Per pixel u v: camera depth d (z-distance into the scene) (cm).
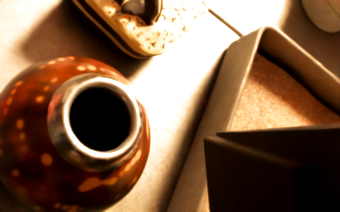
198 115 38.7
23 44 32.5
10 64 31.8
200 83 39.6
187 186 34.2
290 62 41.9
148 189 35.0
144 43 32.7
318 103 44.4
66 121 23.5
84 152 23.5
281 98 41.7
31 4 33.5
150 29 32.8
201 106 39.1
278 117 41.0
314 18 48.1
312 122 43.2
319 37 48.9
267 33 39.6
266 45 41.1
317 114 44.0
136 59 37.0
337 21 47.2
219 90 38.2
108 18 32.0
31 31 33.1
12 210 29.7
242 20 43.7
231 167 5.7
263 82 41.0
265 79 41.2
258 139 5.3
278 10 46.5
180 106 38.0
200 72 39.8
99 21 33.3
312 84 43.4
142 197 34.6
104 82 24.8
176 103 37.9
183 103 38.3
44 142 24.0
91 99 32.3
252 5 44.8
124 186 26.8
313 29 48.7
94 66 26.6
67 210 26.2
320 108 44.4
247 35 39.4
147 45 32.8
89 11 33.2
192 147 36.8
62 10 34.7
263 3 45.7
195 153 35.9
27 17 33.1
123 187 26.8
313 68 41.4
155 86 37.3
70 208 26.0
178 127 37.5
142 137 26.4
